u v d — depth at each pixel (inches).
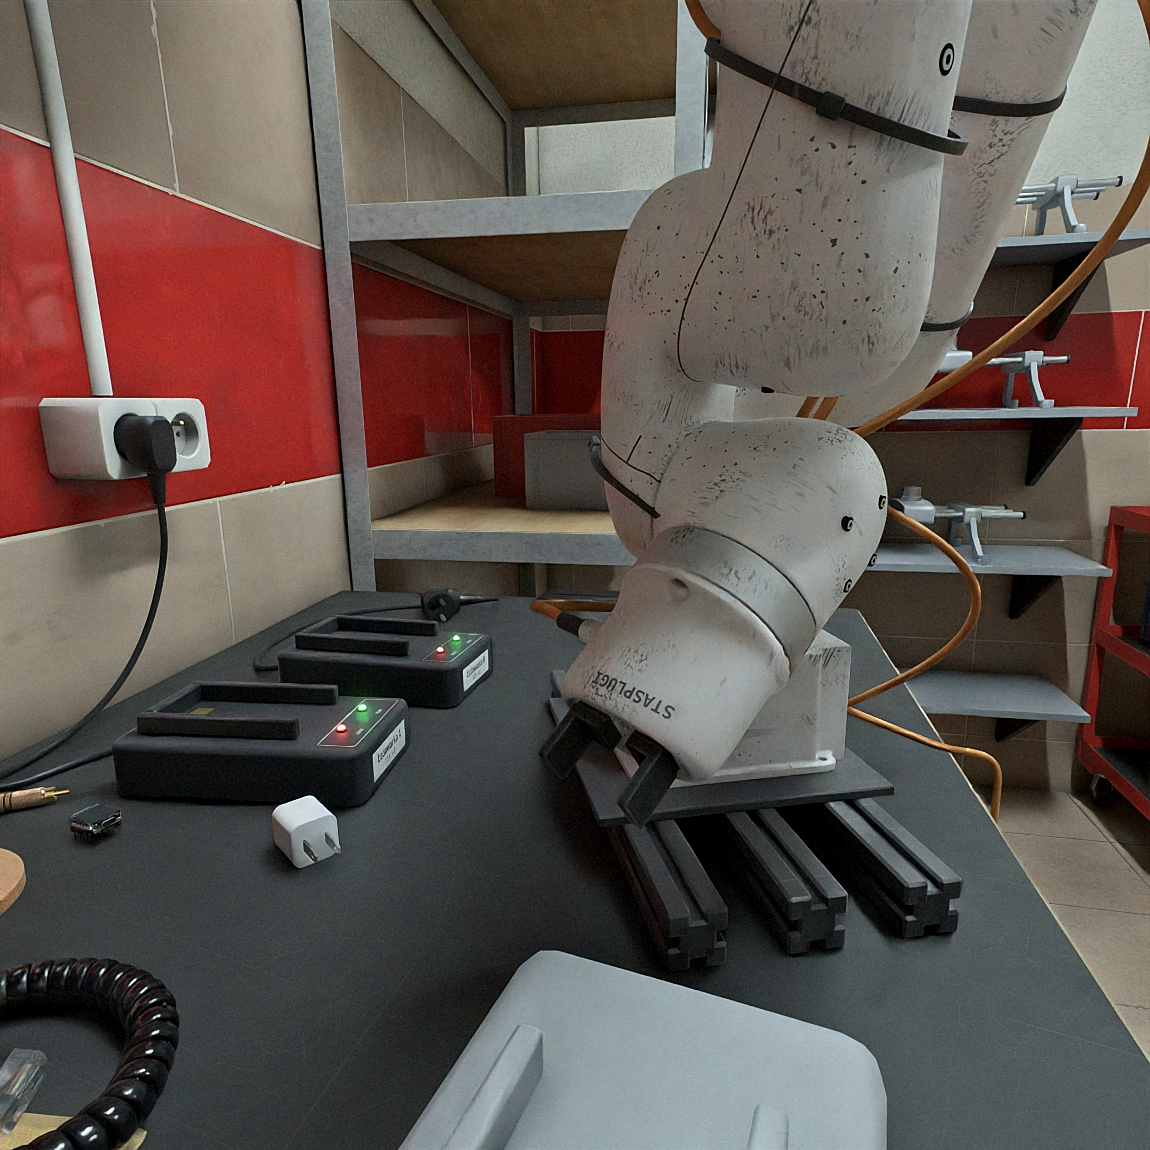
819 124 9.70
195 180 31.55
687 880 15.01
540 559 42.95
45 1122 11.60
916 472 87.18
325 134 39.85
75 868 17.76
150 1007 13.47
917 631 91.06
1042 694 83.90
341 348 42.20
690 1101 7.66
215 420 33.00
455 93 60.89
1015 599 87.04
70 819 18.71
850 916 15.76
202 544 32.40
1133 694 88.47
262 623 36.78
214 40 32.61
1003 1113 11.57
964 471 86.29
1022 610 85.60
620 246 50.37
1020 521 86.44
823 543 11.68
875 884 15.98
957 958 14.62
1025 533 86.63
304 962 14.65
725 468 12.54
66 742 24.27
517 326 78.90
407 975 14.27
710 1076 7.93
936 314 16.29
